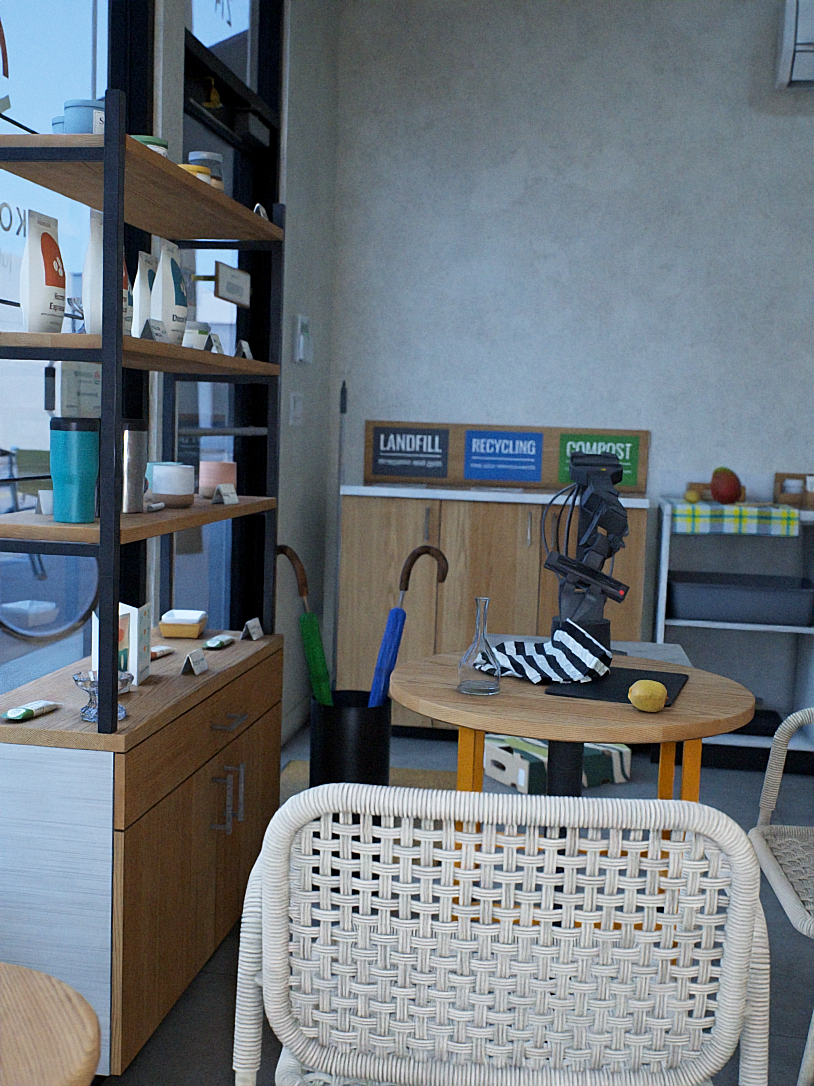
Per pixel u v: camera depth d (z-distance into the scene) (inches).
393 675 80.92
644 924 48.60
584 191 182.54
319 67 174.59
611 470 94.74
